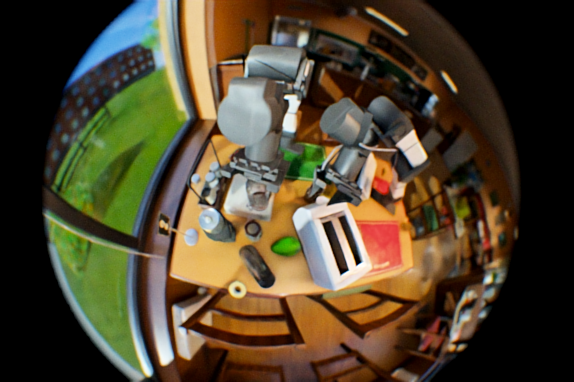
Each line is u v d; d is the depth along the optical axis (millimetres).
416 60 1532
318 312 892
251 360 572
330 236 384
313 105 2395
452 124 2338
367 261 300
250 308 866
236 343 215
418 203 1645
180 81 593
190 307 468
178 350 240
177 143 759
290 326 326
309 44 2375
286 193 576
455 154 2594
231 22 520
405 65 1948
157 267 443
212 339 202
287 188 588
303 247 443
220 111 111
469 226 1633
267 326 796
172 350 214
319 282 352
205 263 403
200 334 202
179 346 261
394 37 1230
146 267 422
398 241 516
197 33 336
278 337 269
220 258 422
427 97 2300
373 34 1492
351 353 428
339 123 171
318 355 637
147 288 366
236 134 126
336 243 356
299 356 634
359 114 159
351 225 346
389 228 547
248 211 469
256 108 106
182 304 451
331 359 414
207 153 632
